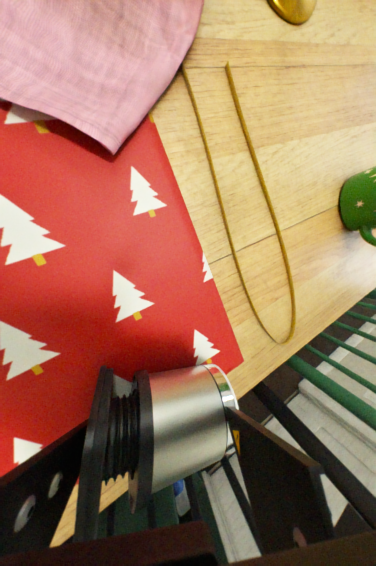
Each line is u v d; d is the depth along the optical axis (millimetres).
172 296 142
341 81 198
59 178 107
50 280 110
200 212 145
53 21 98
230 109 148
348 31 195
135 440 90
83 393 123
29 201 102
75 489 127
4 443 108
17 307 105
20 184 100
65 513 125
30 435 113
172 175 133
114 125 103
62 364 116
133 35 113
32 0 93
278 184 175
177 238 139
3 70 91
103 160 115
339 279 230
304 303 207
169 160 132
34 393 112
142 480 76
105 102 107
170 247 138
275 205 176
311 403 1274
